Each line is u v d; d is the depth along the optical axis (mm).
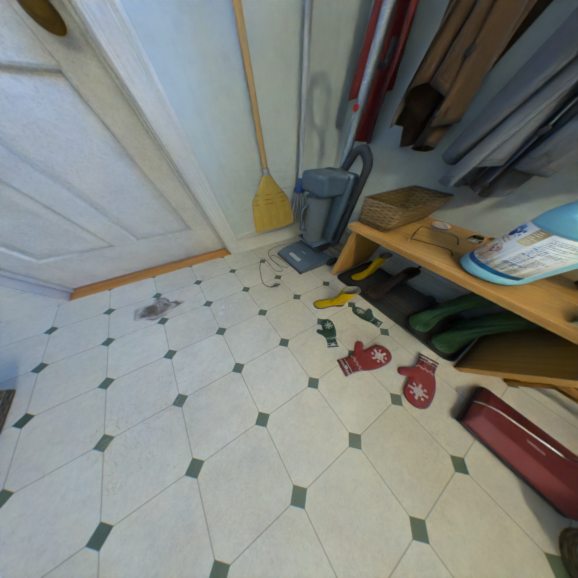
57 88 399
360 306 809
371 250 913
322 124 688
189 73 424
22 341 652
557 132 307
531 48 344
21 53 347
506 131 345
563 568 342
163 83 417
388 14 312
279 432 480
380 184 756
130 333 685
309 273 972
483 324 585
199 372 587
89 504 385
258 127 517
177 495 397
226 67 444
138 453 445
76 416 496
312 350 651
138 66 377
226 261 1035
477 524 377
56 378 565
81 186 554
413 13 390
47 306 755
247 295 843
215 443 461
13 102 386
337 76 578
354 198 604
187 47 392
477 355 601
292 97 566
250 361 617
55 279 758
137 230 758
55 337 666
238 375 583
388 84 500
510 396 555
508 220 508
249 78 427
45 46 353
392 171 685
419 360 619
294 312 776
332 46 510
